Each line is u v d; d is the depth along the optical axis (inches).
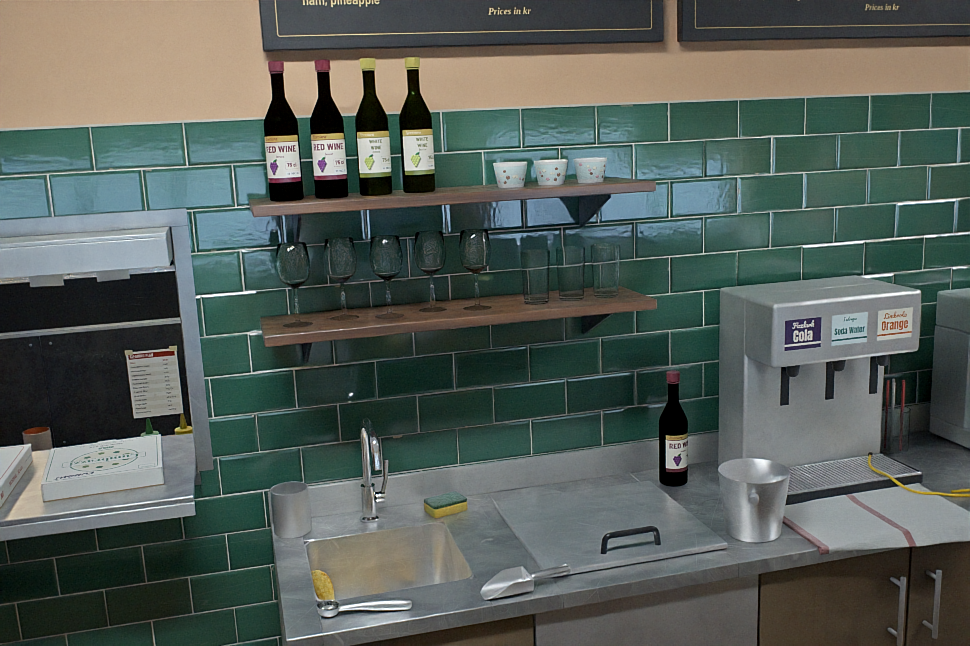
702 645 82.60
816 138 102.18
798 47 99.82
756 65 98.98
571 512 91.93
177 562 92.94
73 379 162.34
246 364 91.09
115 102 83.96
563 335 98.98
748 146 100.30
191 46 84.71
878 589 86.44
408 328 84.72
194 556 93.26
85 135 83.70
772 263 103.63
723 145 99.54
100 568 91.12
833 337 92.07
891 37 100.85
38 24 81.24
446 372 96.39
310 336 82.60
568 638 79.01
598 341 100.09
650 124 97.04
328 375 93.34
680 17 94.68
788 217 103.09
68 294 162.11
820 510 91.02
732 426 99.66
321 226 90.47
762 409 97.52
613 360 100.91
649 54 95.77
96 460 89.35
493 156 93.49
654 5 93.32
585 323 97.93
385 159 84.52
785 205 102.72
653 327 101.38
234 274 89.24
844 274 106.24
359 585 91.81
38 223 83.97
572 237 97.17
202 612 94.63
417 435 96.87
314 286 91.47
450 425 97.57
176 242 87.28
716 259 101.80
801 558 82.99
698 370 103.77
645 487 97.32
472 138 92.62
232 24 85.24
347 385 94.02
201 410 90.71
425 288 94.20
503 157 93.76
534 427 100.01
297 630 73.51
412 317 86.92
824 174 103.25
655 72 96.29
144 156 85.28
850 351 92.90
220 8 84.74
